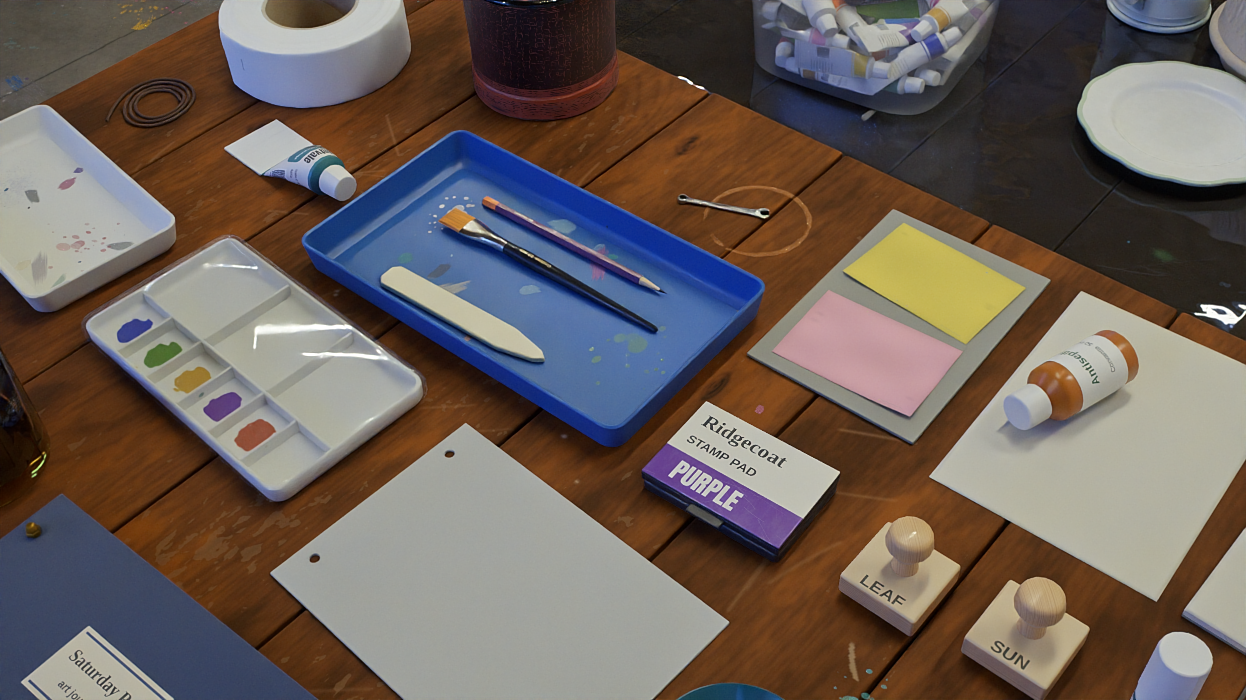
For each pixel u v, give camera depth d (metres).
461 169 1.038
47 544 0.788
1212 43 1.141
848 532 0.790
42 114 1.084
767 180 1.022
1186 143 1.072
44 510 0.806
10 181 1.046
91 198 1.027
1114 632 0.736
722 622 0.746
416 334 0.918
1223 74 1.122
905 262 0.947
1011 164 1.073
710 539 0.789
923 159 1.082
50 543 0.788
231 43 1.091
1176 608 0.746
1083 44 1.189
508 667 0.731
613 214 0.964
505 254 0.966
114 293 0.957
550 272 0.939
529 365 0.888
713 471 0.802
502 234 0.982
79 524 0.798
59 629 0.746
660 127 1.075
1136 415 0.845
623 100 1.102
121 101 1.124
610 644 0.739
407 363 0.898
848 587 0.746
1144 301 0.917
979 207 1.038
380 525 0.801
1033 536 0.783
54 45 2.632
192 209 1.020
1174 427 0.837
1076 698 0.709
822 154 1.043
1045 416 0.821
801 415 0.855
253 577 0.781
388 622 0.753
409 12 1.209
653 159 1.045
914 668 0.725
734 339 0.904
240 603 0.768
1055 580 0.761
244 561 0.789
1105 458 0.822
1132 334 0.895
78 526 0.797
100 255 0.980
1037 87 1.146
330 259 0.930
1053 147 1.087
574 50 1.044
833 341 0.894
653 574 0.770
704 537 0.790
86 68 2.571
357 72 1.099
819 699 0.714
